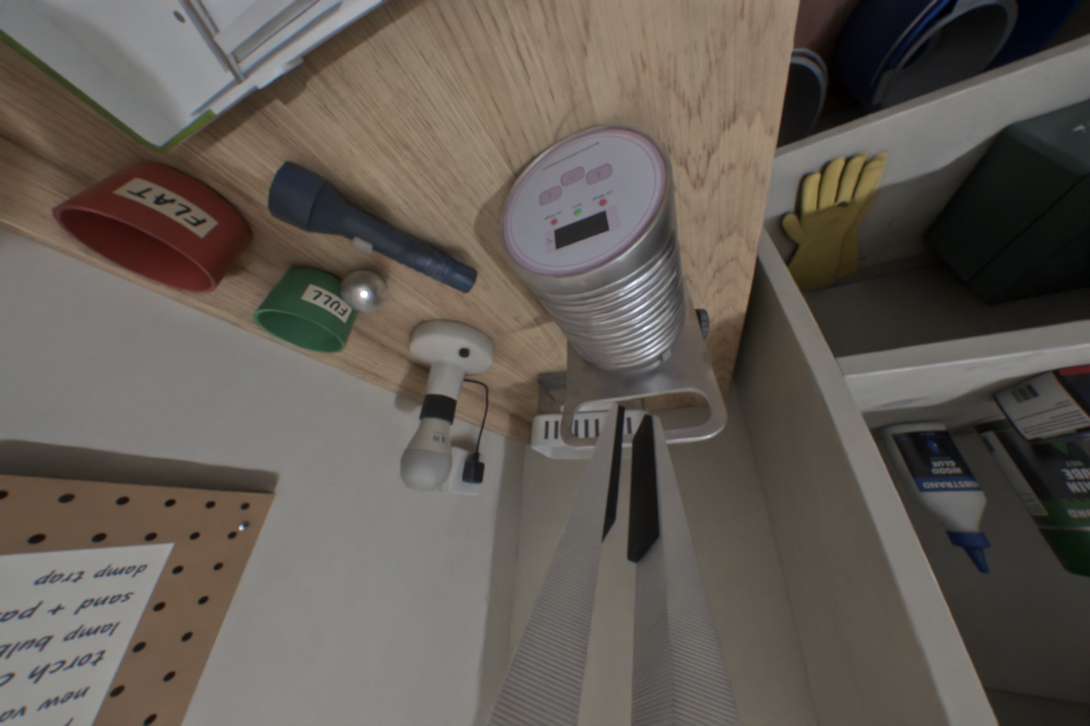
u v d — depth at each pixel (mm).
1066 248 260
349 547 324
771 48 117
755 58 121
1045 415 191
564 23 116
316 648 271
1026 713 228
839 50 605
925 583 146
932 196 367
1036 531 300
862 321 501
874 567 172
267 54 121
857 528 188
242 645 225
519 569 600
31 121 147
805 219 410
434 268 230
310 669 263
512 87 138
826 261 477
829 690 269
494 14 114
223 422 246
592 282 135
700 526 486
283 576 262
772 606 392
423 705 357
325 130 157
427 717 358
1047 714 225
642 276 139
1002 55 471
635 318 163
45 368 166
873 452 185
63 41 109
